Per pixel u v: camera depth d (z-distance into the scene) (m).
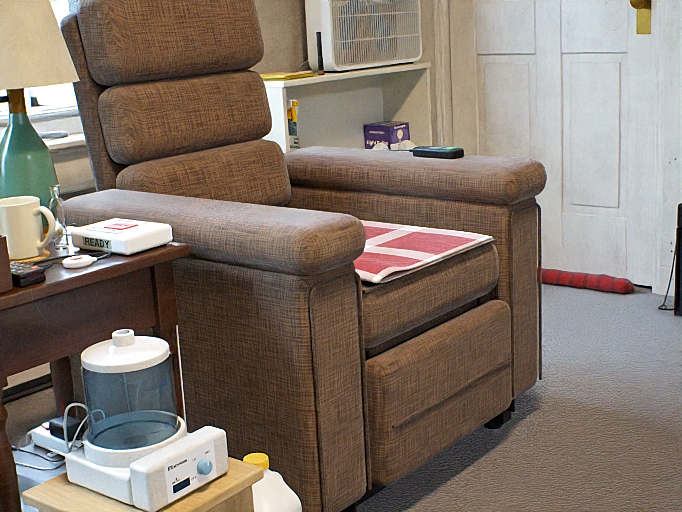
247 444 1.849
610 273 3.477
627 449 2.200
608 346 2.858
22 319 1.532
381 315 1.846
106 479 1.446
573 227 3.529
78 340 1.619
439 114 3.726
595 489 2.029
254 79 2.450
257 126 2.446
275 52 3.377
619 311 3.170
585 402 2.472
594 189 3.449
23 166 1.792
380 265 1.867
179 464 1.430
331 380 1.752
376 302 1.838
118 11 2.122
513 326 2.231
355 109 3.696
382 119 3.831
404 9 3.551
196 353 1.885
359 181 2.393
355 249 1.725
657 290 3.326
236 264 1.765
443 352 1.981
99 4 2.117
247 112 2.418
